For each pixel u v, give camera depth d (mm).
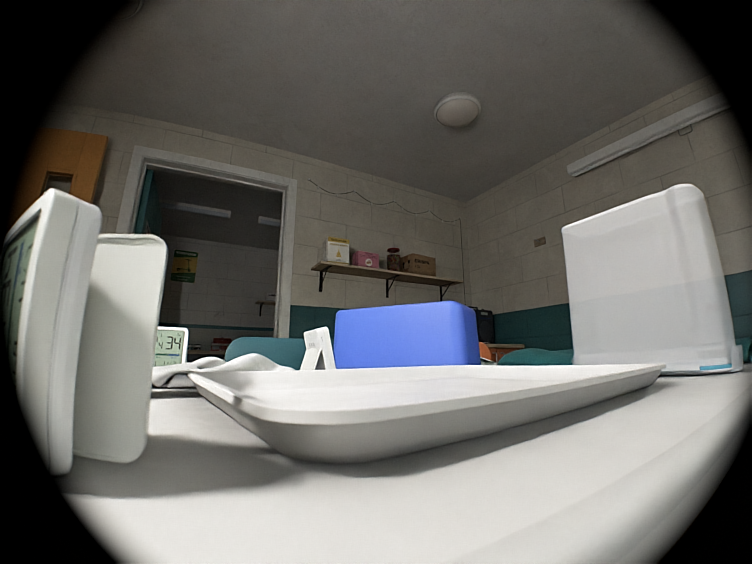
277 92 1930
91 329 112
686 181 1743
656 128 1836
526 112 2112
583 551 66
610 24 1414
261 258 4787
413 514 77
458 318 589
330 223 2609
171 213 3553
